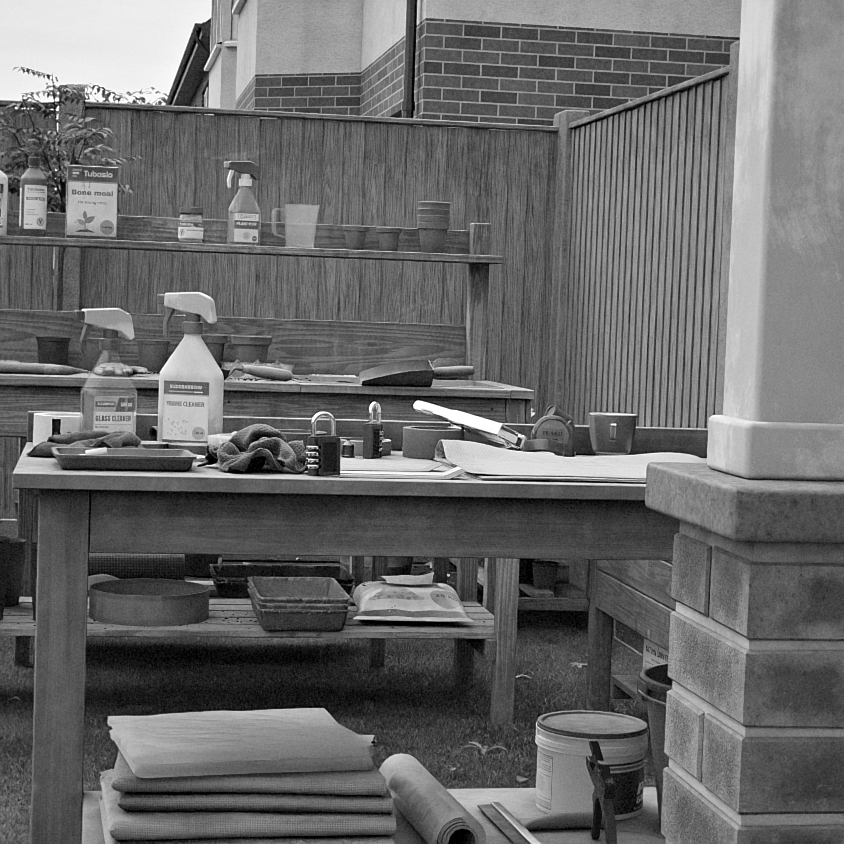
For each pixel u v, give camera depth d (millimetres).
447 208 5168
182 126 7587
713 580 1702
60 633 2659
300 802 2843
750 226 1689
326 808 2847
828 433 1668
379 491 2693
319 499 2711
